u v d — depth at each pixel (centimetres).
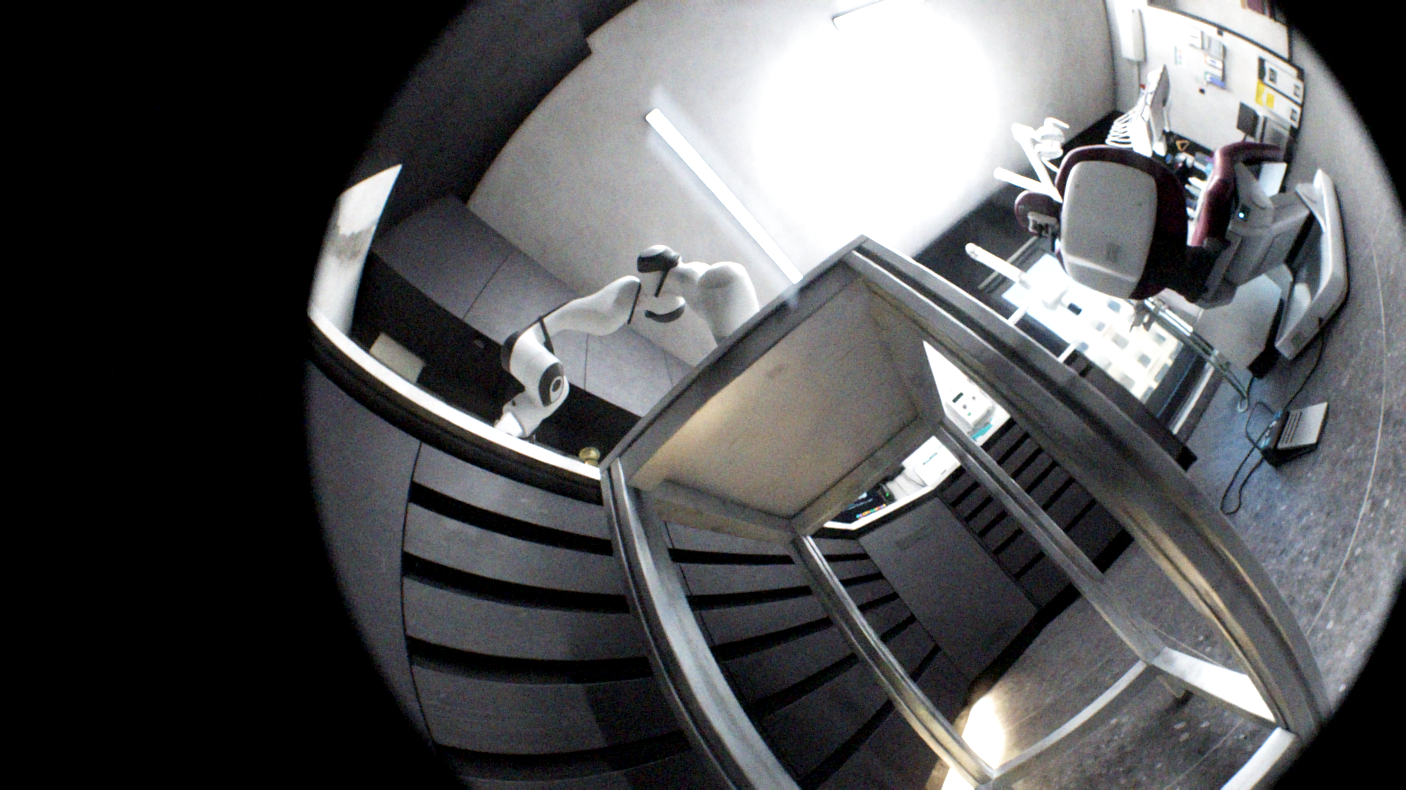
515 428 42.6
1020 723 58.8
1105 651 63.2
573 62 63.7
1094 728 27.7
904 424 62.8
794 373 38.4
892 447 62.3
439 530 15.6
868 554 135.9
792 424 44.1
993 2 141.6
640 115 116.4
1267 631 6.8
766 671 47.7
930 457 211.5
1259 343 78.7
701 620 47.1
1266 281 81.1
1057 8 154.2
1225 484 72.2
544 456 39.8
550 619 24.1
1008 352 22.4
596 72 81.6
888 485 237.1
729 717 17.0
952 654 106.8
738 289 58.6
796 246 237.1
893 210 261.8
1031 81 221.7
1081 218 86.5
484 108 31.2
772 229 216.9
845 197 230.5
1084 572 42.2
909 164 205.4
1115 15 156.0
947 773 51.5
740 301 59.9
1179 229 66.9
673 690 17.0
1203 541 12.5
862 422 53.8
